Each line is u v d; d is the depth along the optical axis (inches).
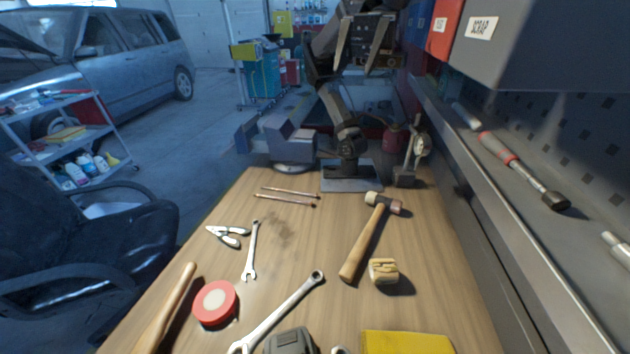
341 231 22.89
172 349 15.00
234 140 31.73
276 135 29.64
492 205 9.57
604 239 7.66
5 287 28.16
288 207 26.14
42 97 75.64
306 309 16.80
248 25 294.58
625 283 6.71
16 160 69.01
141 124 150.04
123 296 53.81
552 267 6.54
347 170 29.46
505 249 16.68
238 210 26.00
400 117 52.11
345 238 22.14
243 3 281.35
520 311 13.70
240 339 15.34
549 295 6.52
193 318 16.55
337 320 16.11
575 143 10.70
